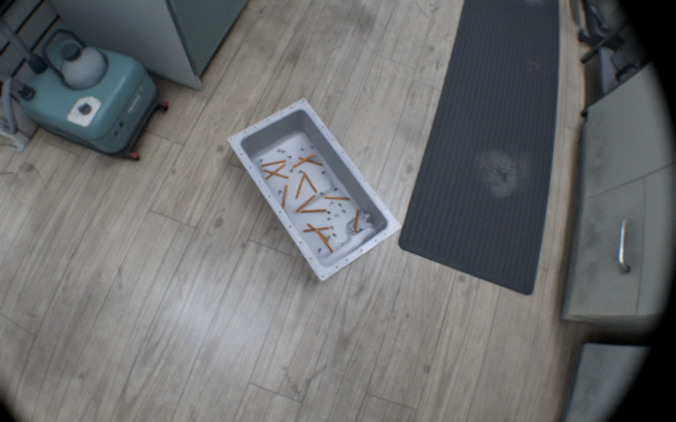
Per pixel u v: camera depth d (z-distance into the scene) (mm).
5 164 1124
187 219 1120
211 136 1212
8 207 1080
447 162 1246
